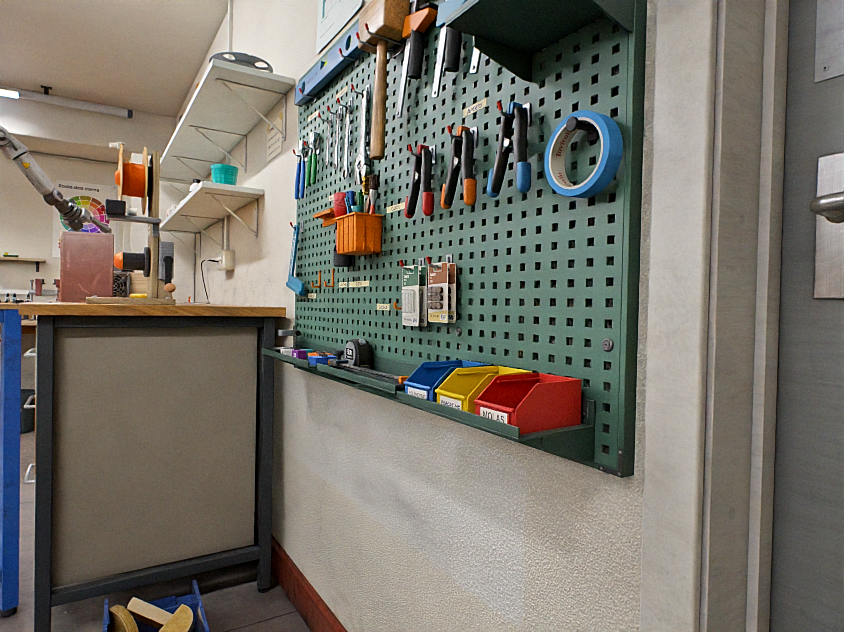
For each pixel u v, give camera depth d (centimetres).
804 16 57.5
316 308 145.5
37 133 359.5
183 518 157.6
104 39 284.1
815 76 56.5
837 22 54.9
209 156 252.3
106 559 147.4
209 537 161.7
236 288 232.5
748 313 58.0
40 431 135.7
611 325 65.5
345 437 132.7
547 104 72.0
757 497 58.3
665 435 57.7
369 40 104.6
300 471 160.5
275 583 172.8
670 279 57.4
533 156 74.2
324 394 144.8
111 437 147.3
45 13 259.3
